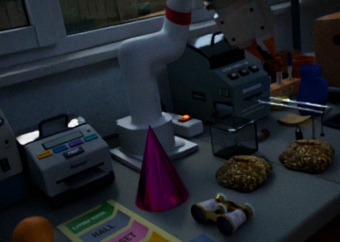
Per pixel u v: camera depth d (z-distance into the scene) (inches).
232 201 27.73
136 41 36.22
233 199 29.98
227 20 26.43
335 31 43.55
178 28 36.89
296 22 64.13
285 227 25.84
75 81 45.97
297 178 31.51
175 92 49.24
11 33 43.51
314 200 28.27
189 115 48.42
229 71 42.90
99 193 34.05
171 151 38.74
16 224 31.23
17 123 42.74
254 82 42.97
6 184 32.82
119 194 33.36
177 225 27.86
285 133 40.31
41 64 42.97
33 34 44.97
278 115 45.48
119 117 50.45
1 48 43.15
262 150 37.33
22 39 44.33
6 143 32.19
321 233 70.99
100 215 30.42
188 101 47.69
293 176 31.90
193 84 45.90
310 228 26.69
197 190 32.06
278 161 34.74
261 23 25.87
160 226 28.05
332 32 43.84
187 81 46.62
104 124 49.29
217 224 26.18
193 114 47.72
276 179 31.85
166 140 38.30
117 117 50.27
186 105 48.27
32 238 25.44
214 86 43.11
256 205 28.76
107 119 49.43
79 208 32.13
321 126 38.11
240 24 26.37
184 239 26.23
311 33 72.33
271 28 26.00
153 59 36.79
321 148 32.82
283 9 63.95
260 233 25.64
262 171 31.26
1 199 32.78
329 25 43.87
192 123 42.82
